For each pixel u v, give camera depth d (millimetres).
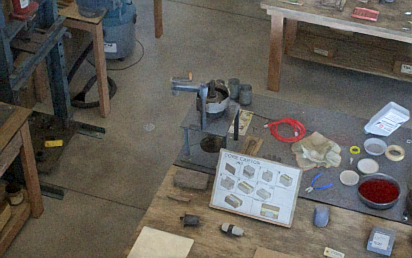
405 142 5010
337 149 4948
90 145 6240
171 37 7212
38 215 5702
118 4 5807
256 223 4549
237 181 4570
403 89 6708
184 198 4666
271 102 5275
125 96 6647
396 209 4623
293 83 6763
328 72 6865
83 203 5819
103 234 5616
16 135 5124
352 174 4787
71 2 6006
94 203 5819
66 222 5693
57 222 5693
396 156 4890
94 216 5732
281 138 5027
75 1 6006
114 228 5654
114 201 5832
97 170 6051
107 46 6793
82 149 6209
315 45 6652
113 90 6636
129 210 5772
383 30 5857
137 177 6000
